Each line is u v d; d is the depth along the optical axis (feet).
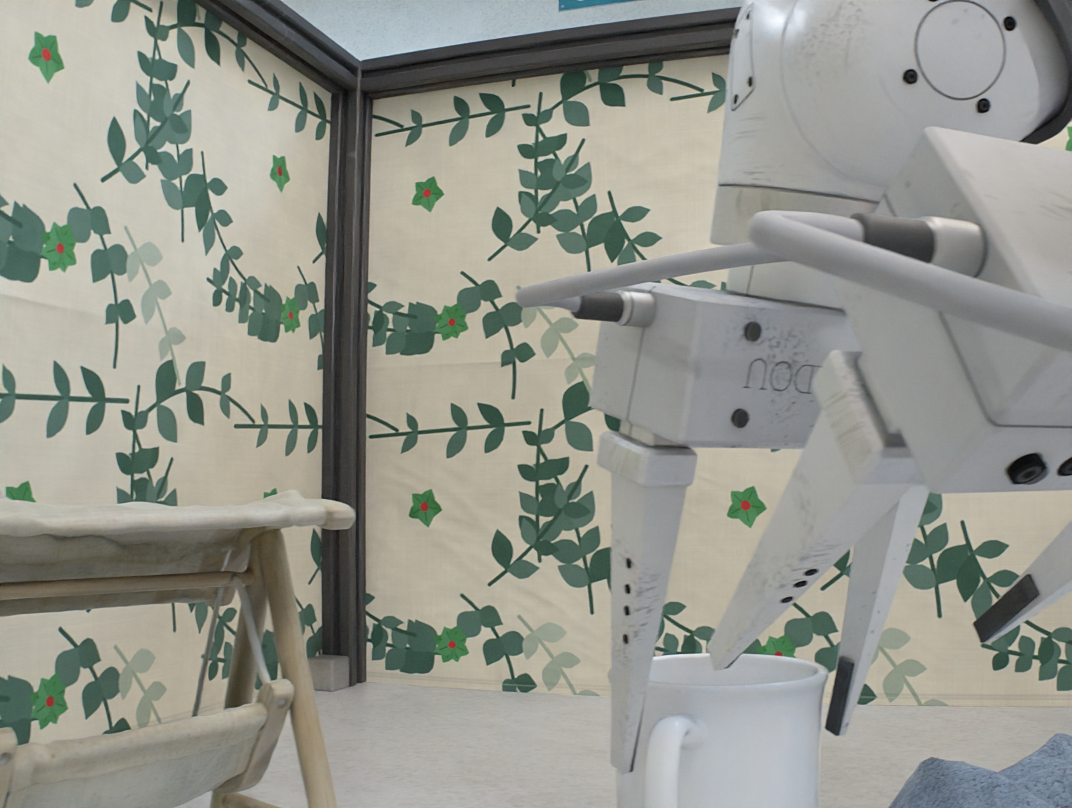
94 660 2.180
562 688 2.944
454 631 3.057
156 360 2.426
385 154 3.257
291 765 2.103
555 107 3.095
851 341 1.160
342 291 3.177
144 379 2.382
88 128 2.210
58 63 2.120
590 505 2.963
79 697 2.128
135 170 2.361
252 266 2.814
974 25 0.929
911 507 1.343
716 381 1.085
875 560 1.361
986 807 1.332
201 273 2.599
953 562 2.650
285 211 2.975
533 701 2.841
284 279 2.965
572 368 3.012
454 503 3.089
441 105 3.212
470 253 3.139
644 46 2.922
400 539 3.133
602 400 1.212
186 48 2.541
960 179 0.638
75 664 2.124
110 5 2.271
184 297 2.532
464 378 3.112
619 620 1.213
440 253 3.169
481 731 2.460
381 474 3.170
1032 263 0.596
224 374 2.683
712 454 2.870
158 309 2.436
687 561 2.867
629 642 1.197
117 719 2.235
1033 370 0.578
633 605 1.183
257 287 2.835
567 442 2.999
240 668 1.559
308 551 3.038
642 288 1.150
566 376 3.016
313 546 3.066
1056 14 0.909
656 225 2.971
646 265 0.982
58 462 2.110
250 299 2.803
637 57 2.991
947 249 0.604
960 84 0.939
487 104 3.164
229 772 1.434
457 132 3.187
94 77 2.226
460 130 3.184
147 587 1.409
